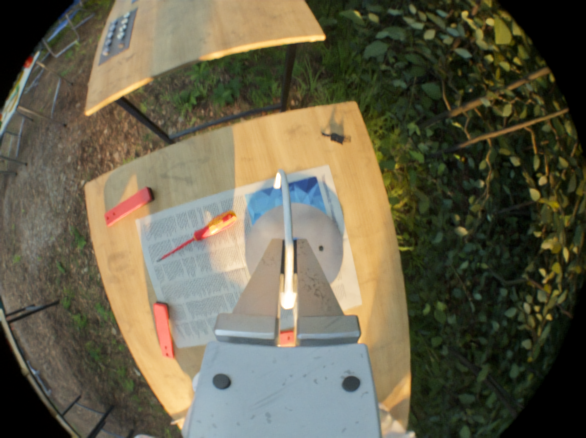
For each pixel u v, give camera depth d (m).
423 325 1.139
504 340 0.600
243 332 0.087
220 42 0.454
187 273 0.450
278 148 0.463
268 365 0.071
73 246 1.124
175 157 0.449
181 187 0.450
